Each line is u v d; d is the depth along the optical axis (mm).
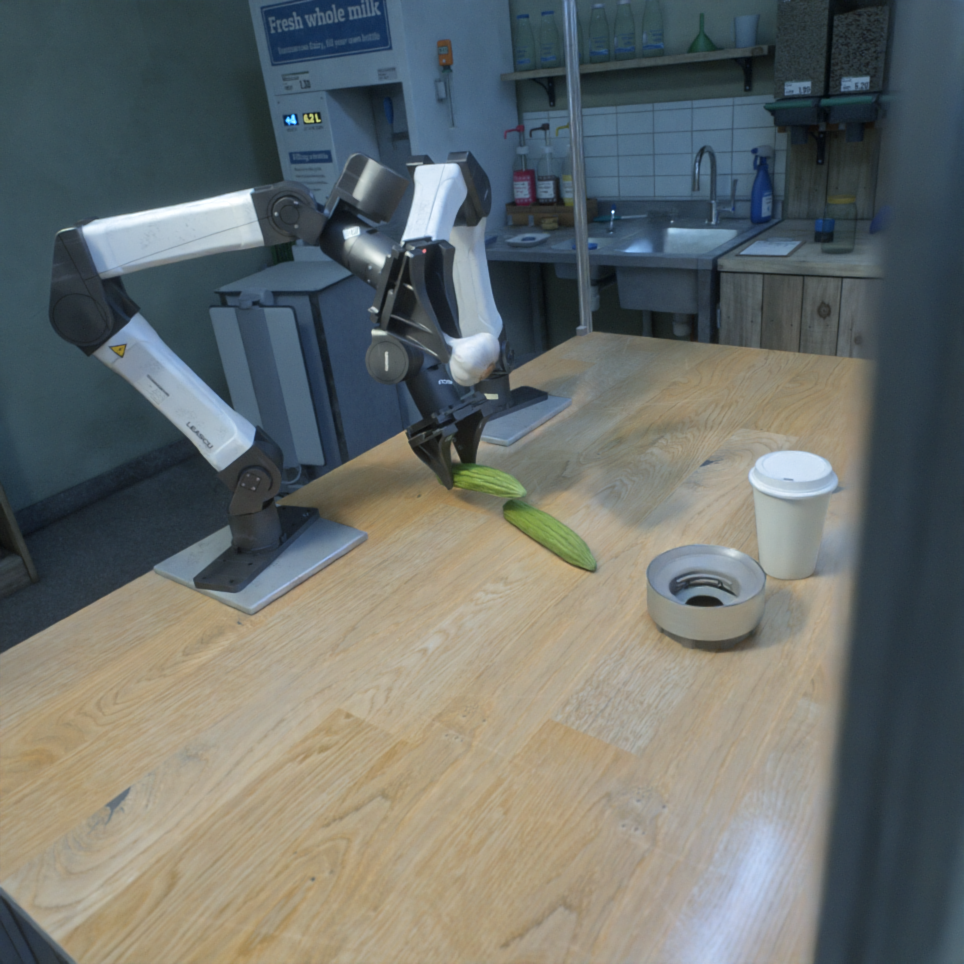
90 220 918
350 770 745
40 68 3048
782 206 2897
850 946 142
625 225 3096
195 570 1068
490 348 897
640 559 1009
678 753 725
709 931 576
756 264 2405
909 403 100
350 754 763
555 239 2979
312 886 640
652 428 1358
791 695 775
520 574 1005
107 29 3215
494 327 1347
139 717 838
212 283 3793
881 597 112
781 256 2403
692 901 597
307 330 2833
